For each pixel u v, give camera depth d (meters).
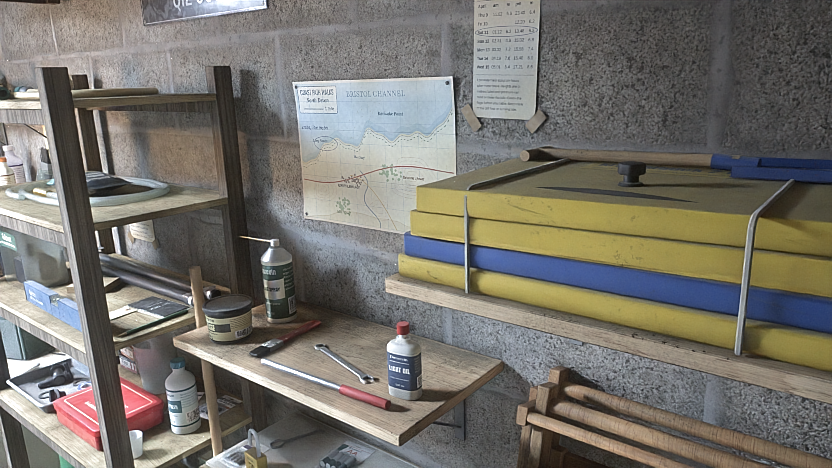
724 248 0.530
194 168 1.638
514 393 1.129
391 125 1.172
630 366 0.973
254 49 1.380
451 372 1.088
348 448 1.402
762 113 0.785
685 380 0.922
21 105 1.203
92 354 1.243
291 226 1.432
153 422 1.550
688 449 0.840
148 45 1.645
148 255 1.904
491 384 1.158
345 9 1.186
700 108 0.830
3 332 2.084
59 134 1.139
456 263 0.702
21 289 1.647
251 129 1.449
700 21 0.807
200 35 1.494
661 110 0.862
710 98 0.819
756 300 0.517
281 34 1.312
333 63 1.237
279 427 1.498
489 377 1.093
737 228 0.522
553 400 0.968
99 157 1.904
